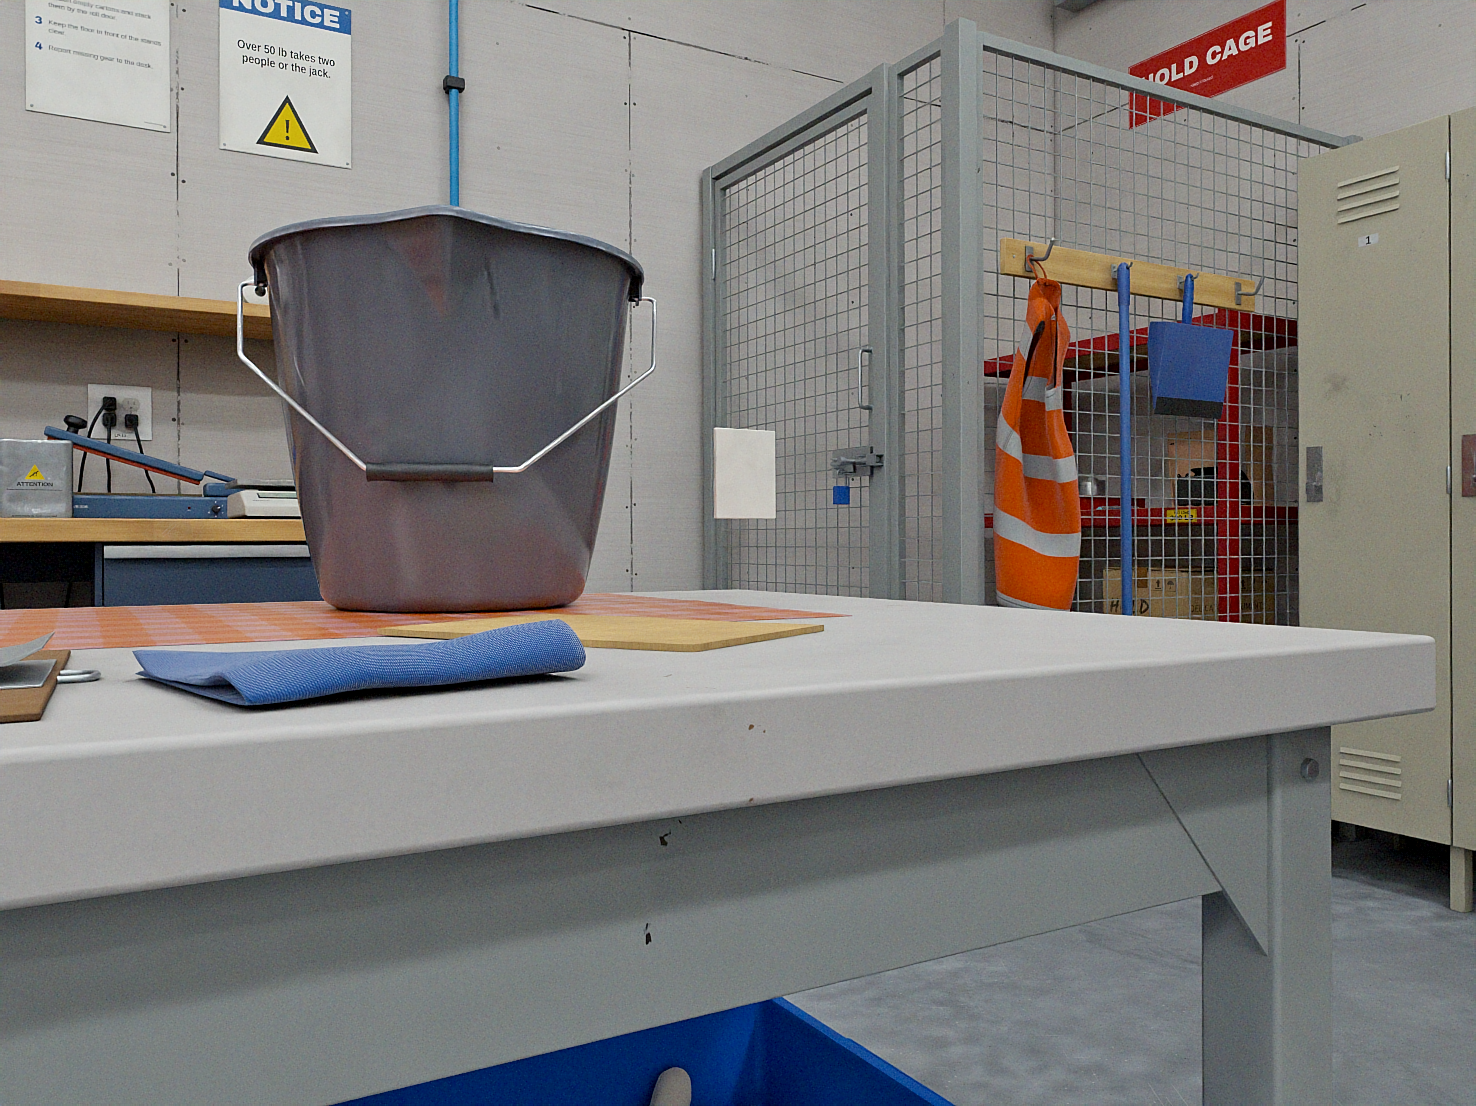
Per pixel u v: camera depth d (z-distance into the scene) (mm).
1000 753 463
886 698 434
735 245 3592
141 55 2755
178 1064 350
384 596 827
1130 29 3981
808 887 467
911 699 440
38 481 2346
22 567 2562
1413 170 2670
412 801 344
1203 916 650
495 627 652
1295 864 616
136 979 345
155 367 2772
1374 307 2751
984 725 458
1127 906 562
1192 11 3760
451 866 393
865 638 620
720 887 447
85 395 2698
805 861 467
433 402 797
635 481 3417
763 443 965
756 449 961
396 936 384
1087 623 727
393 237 780
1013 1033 1974
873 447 2763
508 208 3220
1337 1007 2079
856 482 3827
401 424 798
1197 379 2756
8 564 2548
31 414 2643
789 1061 999
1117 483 4037
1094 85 4122
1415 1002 2100
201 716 348
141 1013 345
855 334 3826
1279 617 3496
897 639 613
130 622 741
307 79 2946
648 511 3439
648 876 431
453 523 813
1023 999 2121
